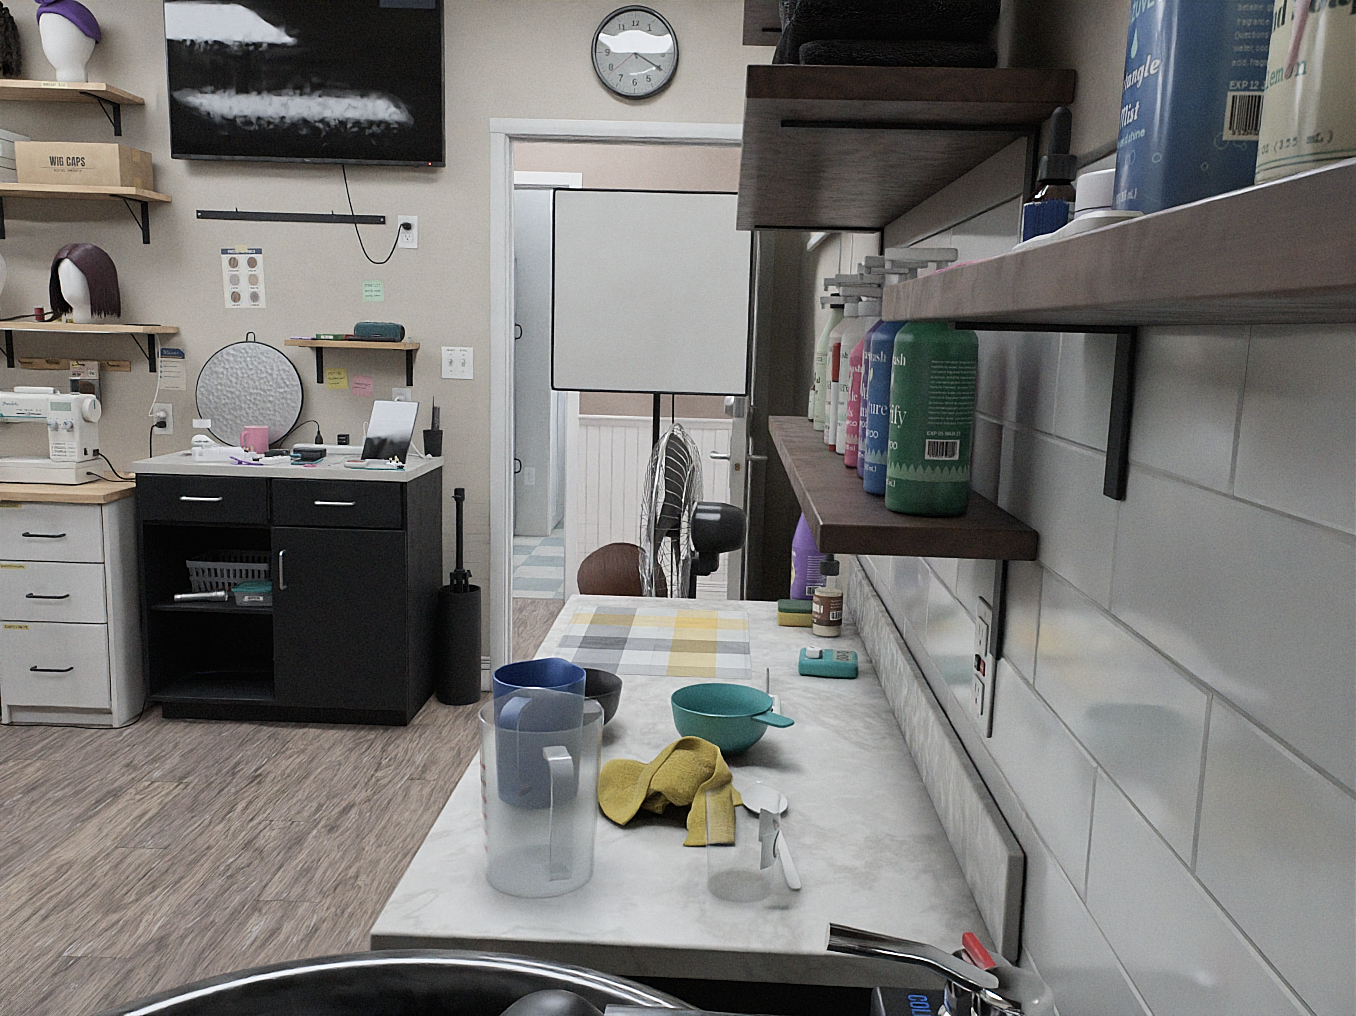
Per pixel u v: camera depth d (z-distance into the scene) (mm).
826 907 969
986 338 1078
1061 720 812
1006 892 887
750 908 964
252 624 4289
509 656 4325
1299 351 491
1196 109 408
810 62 862
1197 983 573
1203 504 582
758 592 4186
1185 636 599
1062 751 802
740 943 909
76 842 3008
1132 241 302
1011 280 429
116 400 4189
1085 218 367
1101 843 717
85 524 3718
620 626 1850
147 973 2423
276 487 3713
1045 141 900
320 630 3783
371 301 4093
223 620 4291
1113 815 698
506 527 4212
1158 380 647
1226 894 544
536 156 5369
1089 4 802
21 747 3648
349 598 3761
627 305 2570
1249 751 524
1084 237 343
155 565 3862
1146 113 427
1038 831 861
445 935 913
